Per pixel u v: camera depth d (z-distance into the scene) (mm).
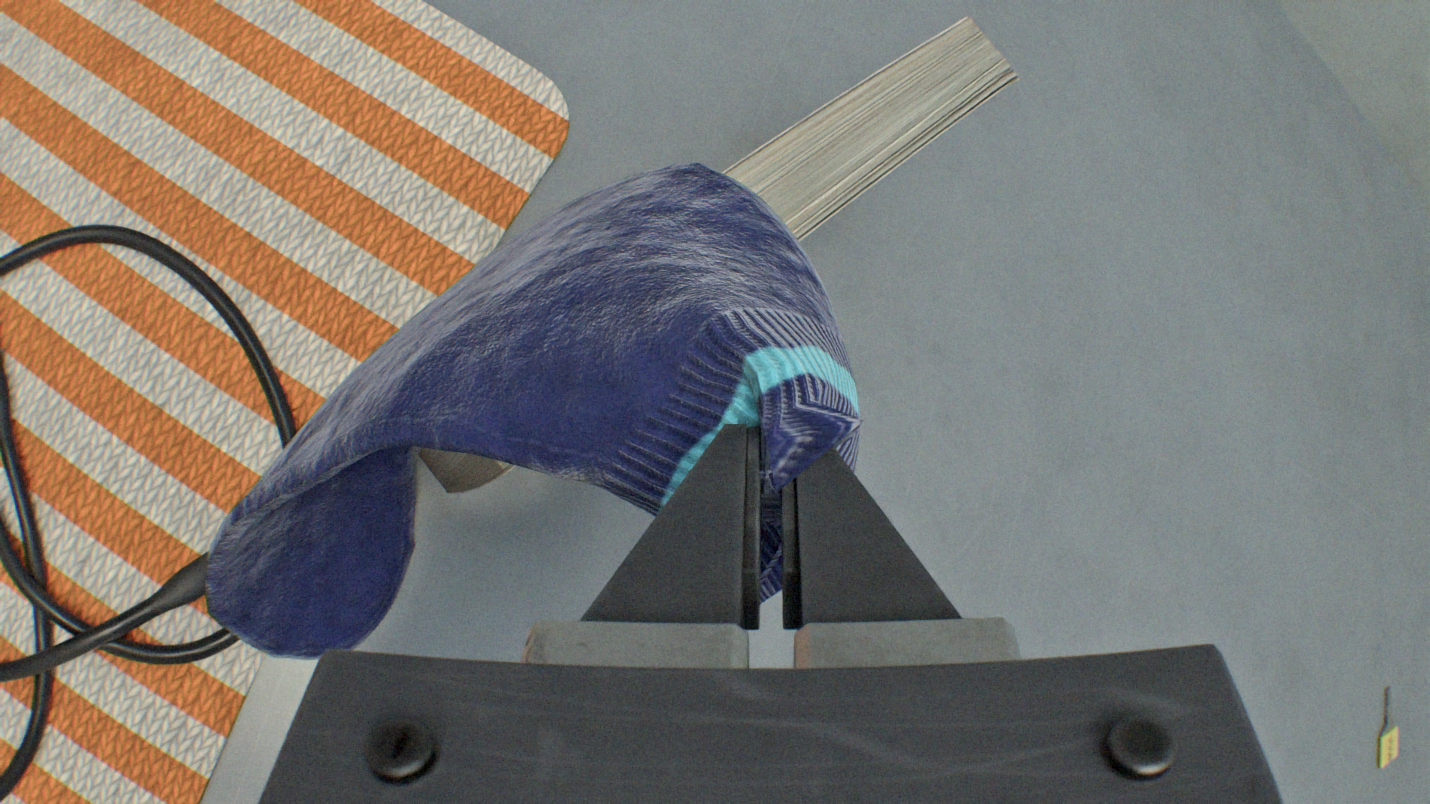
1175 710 69
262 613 223
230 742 228
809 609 102
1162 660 74
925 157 356
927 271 347
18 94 218
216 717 224
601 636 96
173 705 219
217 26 250
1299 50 513
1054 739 68
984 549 339
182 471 231
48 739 199
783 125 332
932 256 349
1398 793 454
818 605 103
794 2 344
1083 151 395
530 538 275
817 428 130
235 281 245
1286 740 403
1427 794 473
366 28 271
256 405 243
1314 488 436
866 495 121
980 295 356
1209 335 412
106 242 226
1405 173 1038
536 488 278
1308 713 413
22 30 219
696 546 113
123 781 207
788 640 302
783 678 76
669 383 146
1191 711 69
